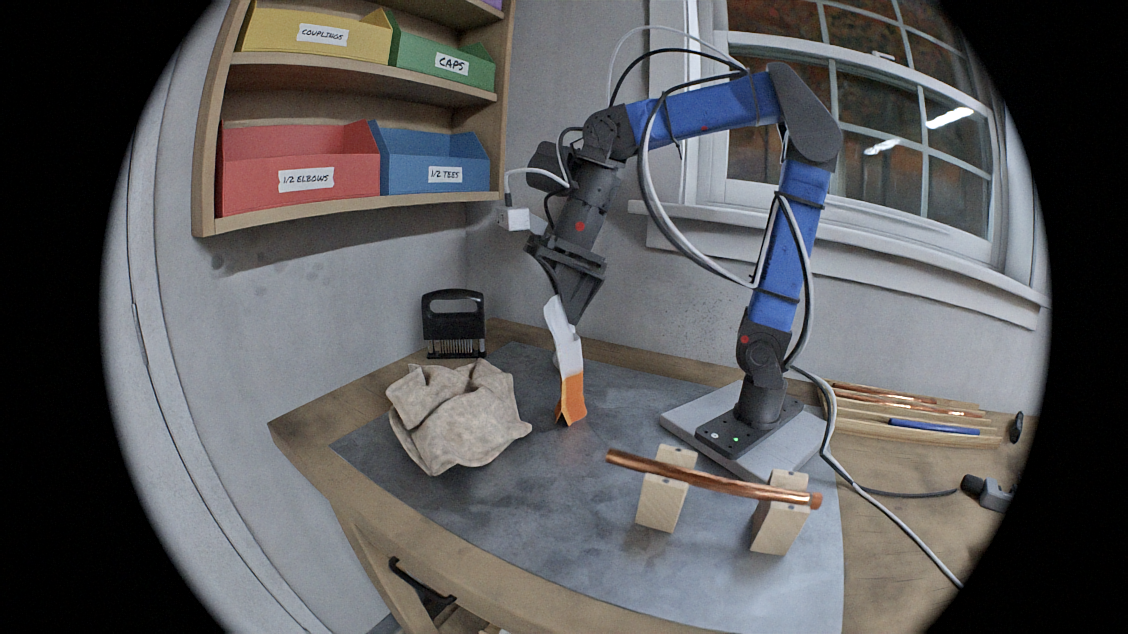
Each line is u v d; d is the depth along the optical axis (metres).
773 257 0.405
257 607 0.369
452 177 0.652
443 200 0.627
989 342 0.424
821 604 0.209
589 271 0.494
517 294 0.892
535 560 0.293
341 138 0.526
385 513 0.322
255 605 0.367
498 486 0.385
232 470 0.408
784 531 0.273
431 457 0.373
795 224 0.357
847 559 0.252
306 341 0.562
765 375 0.425
